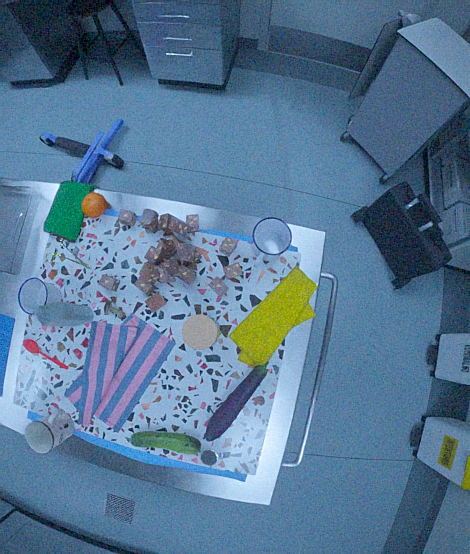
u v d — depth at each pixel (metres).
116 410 0.645
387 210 1.378
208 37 1.343
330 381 1.518
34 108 1.852
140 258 0.711
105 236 0.721
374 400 1.495
